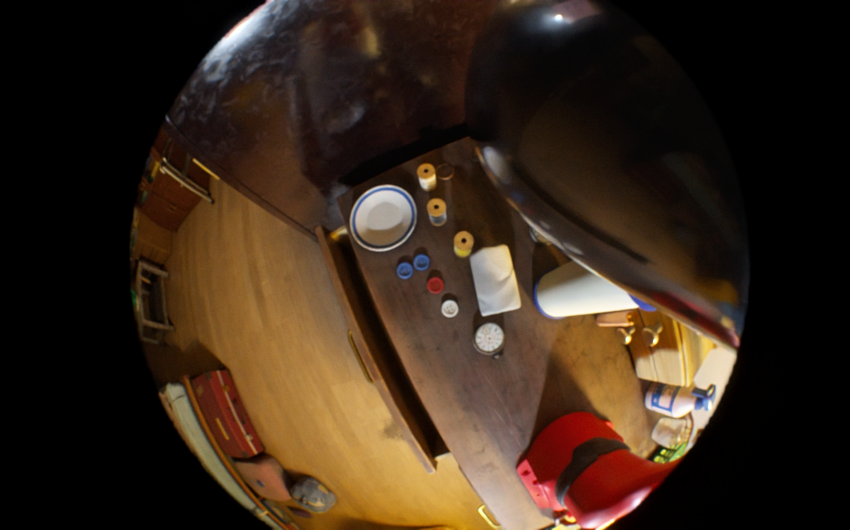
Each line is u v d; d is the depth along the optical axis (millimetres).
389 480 1004
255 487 764
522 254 392
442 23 232
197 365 1169
